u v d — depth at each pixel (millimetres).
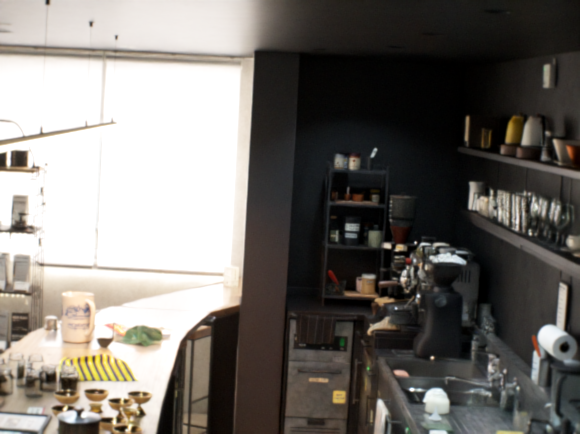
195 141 8184
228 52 7503
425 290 6495
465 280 6612
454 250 6646
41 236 8199
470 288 6617
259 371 7250
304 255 7724
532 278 5665
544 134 5156
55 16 4756
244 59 8218
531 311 5648
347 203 7353
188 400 8407
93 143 8158
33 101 8118
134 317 6568
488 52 5668
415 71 7650
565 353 4728
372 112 7662
